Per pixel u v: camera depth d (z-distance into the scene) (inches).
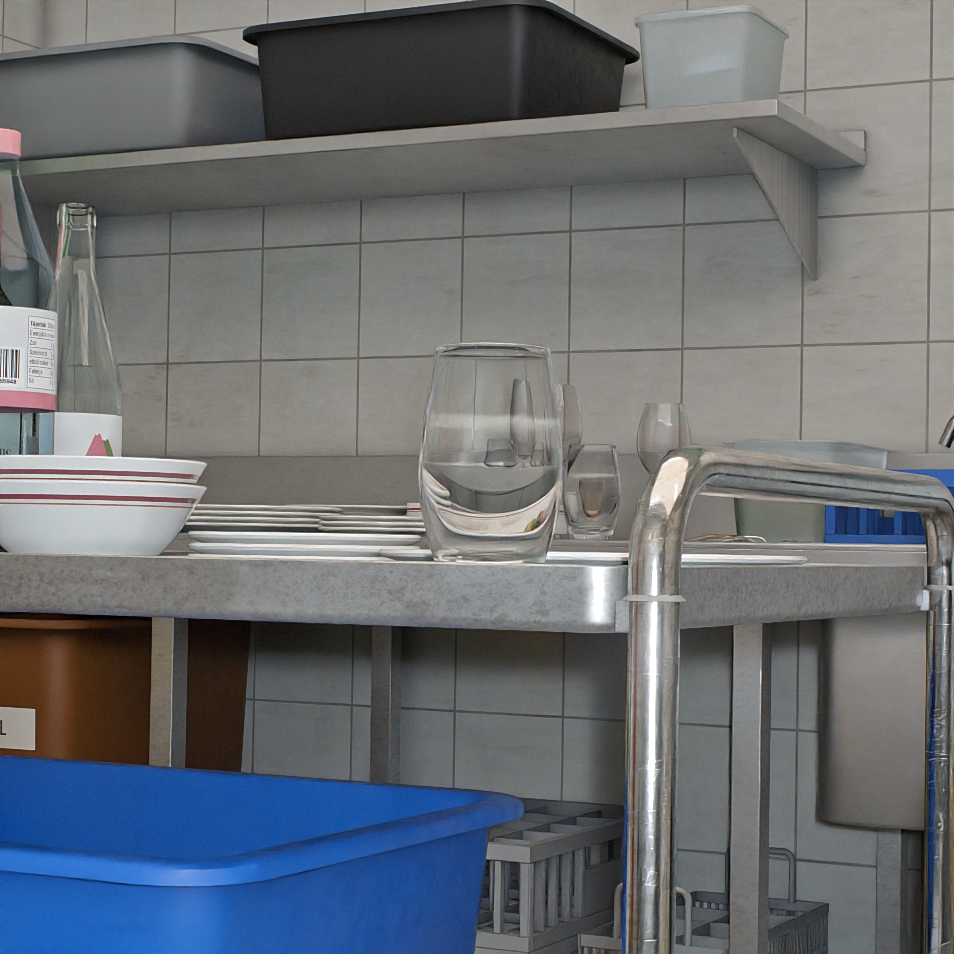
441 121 125.68
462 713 141.78
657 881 38.76
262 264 150.08
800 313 132.14
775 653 132.13
